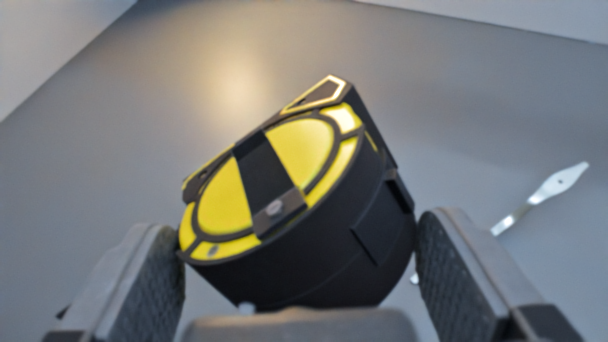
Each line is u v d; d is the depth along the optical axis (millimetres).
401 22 530
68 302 288
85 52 496
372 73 459
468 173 362
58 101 435
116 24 538
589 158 372
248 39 508
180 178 363
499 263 90
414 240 121
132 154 382
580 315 277
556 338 70
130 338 88
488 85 443
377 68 465
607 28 478
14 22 400
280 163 117
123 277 94
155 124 409
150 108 425
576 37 500
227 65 473
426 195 347
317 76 457
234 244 101
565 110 416
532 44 496
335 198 94
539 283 293
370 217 101
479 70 461
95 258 311
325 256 97
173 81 454
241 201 115
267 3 567
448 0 521
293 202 95
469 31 515
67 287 296
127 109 425
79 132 403
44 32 439
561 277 296
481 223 328
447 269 104
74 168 372
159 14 552
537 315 75
